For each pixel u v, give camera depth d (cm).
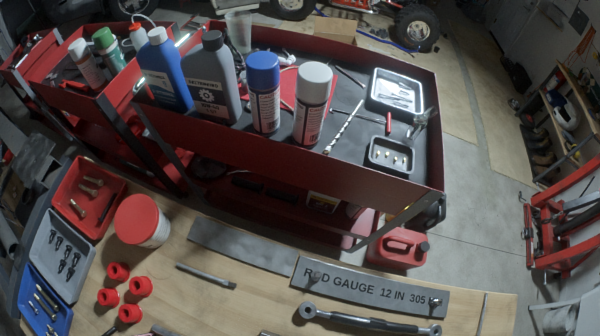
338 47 69.1
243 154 57.2
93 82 59.1
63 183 52.5
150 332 39.4
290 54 72.8
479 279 113.1
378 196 53.7
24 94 183.0
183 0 275.7
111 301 39.4
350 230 87.0
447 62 223.6
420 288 47.3
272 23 235.1
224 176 95.6
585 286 69.8
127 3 205.1
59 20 155.3
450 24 286.8
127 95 68.0
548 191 115.7
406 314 45.0
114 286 43.6
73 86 63.6
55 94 60.9
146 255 48.7
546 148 156.8
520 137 176.6
